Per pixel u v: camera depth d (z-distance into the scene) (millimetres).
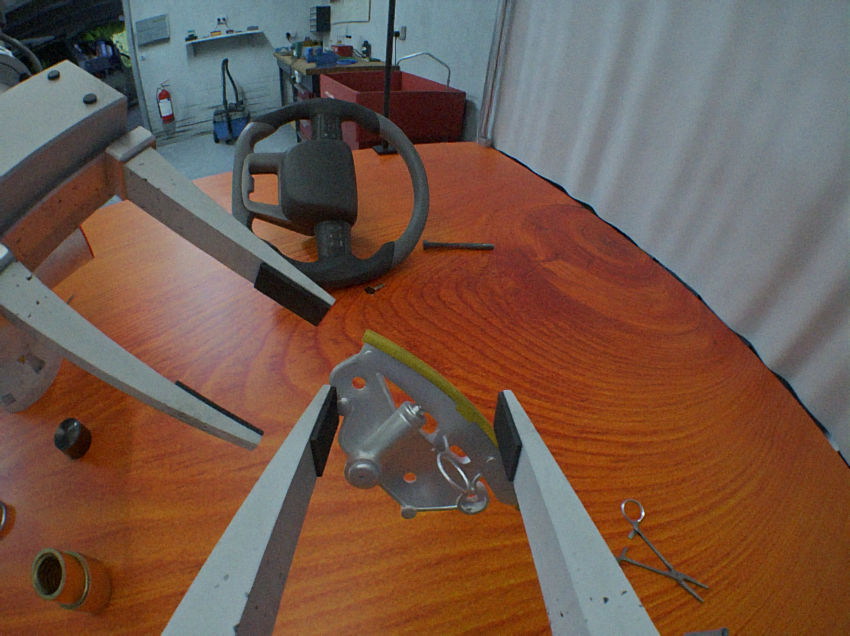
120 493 270
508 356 467
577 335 507
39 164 69
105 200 119
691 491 334
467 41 1325
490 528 308
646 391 441
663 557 277
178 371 392
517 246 663
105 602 183
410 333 480
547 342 491
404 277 563
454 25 1356
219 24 2703
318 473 108
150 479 290
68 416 312
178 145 3276
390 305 515
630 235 756
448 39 1436
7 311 62
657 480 347
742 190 480
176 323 448
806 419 410
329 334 465
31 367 303
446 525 308
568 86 763
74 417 313
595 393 434
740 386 458
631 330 527
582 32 653
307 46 2148
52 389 330
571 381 445
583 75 715
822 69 254
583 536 70
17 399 283
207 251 128
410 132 1438
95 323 425
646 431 395
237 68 3173
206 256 563
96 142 93
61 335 71
